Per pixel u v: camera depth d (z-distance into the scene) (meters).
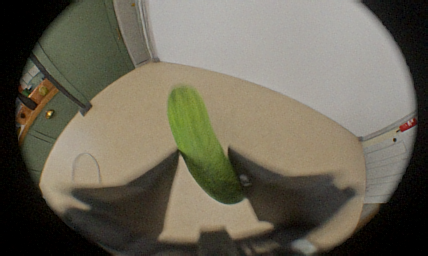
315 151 0.212
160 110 0.243
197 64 0.386
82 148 0.132
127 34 0.390
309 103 0.324
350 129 0.279
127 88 0.283
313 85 0.256
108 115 0.209
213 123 0.238
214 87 0.320
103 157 0.141
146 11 0.169
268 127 0.248
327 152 0.211
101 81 0.479
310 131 0.256
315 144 0.227
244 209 0.123
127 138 0.184
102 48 0.329
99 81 0.462
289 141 0.228
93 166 0.118
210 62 0.356
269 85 0.349
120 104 0.238
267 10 0.123
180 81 0.325
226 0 0.124
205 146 0.079
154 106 0.249
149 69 0.369
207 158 0.073
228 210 0.121
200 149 0.077
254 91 0.334
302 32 0.138
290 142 0.226
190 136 0.081
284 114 0.285
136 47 0.543
